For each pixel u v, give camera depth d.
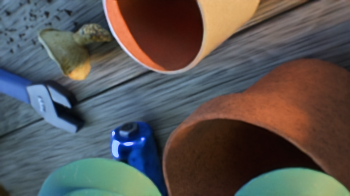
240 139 0.376
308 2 0.337
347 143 0.285
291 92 0.302
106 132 0.538
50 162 0.643
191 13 0.384
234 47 0.383
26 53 0.550
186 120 0.292
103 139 0.548
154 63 0.334
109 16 0.330
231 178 0.365
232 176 0.366
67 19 0.481
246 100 0.277
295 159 0.393
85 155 0.586
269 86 0.314
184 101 0.444
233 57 0.388
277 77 0.326
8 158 0.709
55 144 0.613
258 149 0.386
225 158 0.365
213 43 0.304
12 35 0.548
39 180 0.687
